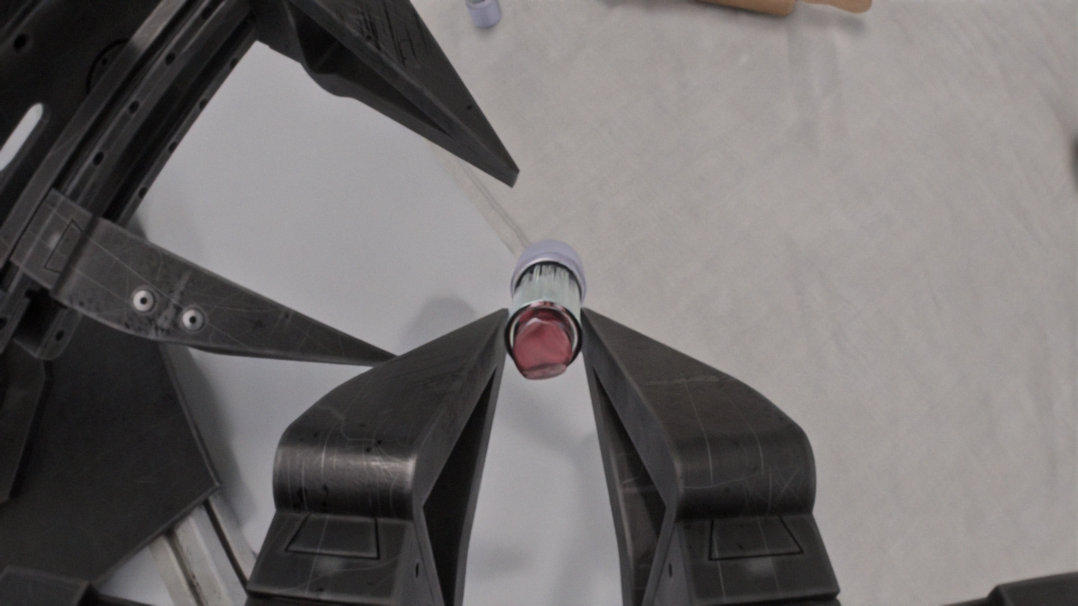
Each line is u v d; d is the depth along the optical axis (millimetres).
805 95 328
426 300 334
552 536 283
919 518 250
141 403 298
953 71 315
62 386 314
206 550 272
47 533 286
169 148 144
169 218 394
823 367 282
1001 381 259
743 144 326
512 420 305
